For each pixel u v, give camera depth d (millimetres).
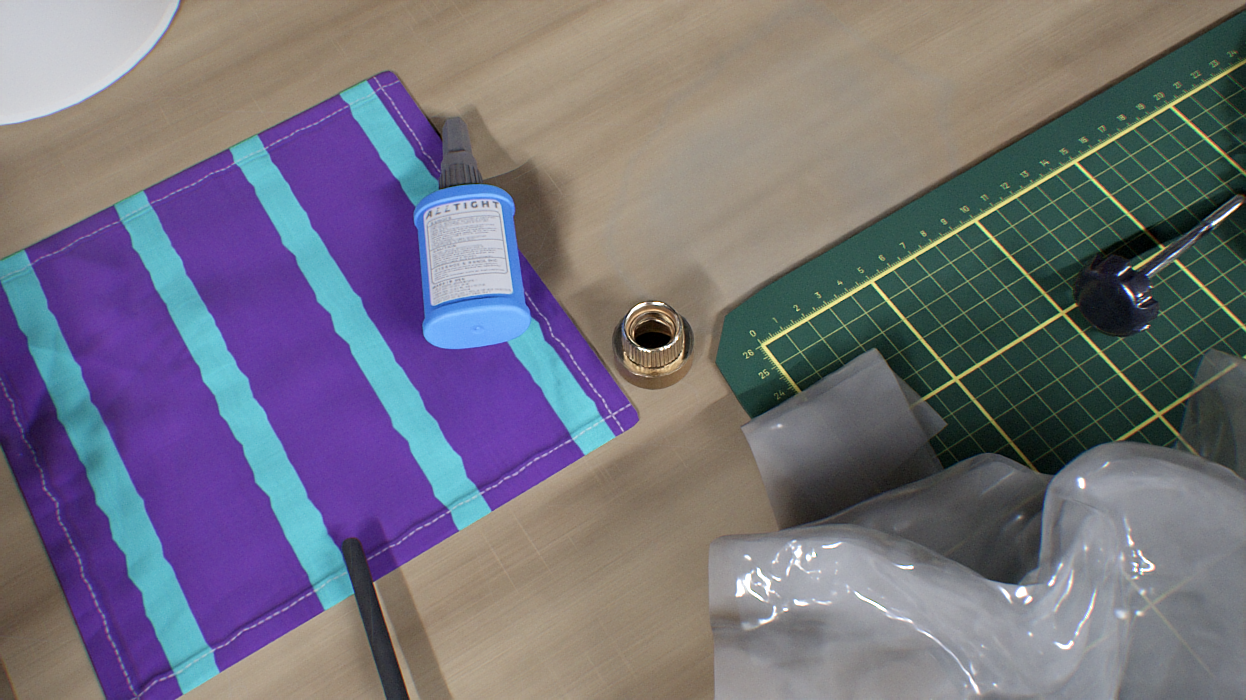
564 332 499
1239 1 562
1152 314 462
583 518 463
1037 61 552
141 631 451
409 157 544
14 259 530
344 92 564
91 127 563
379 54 575
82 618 454
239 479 477
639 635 441
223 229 532
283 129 556
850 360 484
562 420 481
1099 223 508
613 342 484
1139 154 522
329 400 491
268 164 547
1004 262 501
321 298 513
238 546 464
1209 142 523
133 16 569
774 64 560
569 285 511
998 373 478
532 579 453
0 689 1062
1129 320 463
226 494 474
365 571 446
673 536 458
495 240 493
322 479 475
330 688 438
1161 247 501
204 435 486
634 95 555
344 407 489
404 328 504
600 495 467
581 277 512
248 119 561
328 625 449
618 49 569
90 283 523
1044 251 503
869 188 525
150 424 490
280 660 444
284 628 448
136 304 517
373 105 559
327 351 501
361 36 580
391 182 539
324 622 450
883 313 493
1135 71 547
